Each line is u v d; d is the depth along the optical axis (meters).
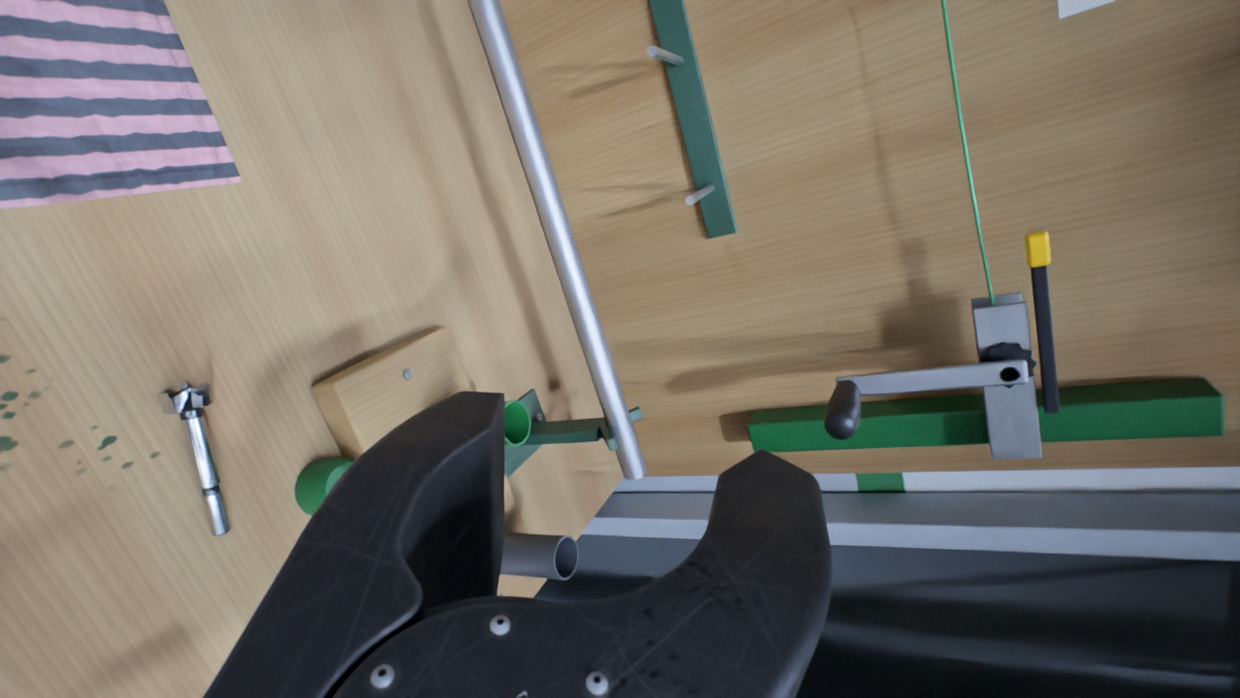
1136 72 0.426
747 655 0.087
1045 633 0.598
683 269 0.636
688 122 0.566
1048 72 0.447
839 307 0.580
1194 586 0.522
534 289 0.665
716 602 0.095
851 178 0.532
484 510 0.147
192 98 0.374
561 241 0.482
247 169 0.400
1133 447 0.517
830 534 0.635
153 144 0.352
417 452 0.124
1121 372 0.500
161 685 0.324
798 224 0.567
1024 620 0.602
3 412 0.284
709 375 0.672
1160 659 0.559
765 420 0.629
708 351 0.661
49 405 0.298
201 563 0.348
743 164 0.568
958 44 0.464
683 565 0.101
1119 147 0.446
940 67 0.474
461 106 0.596
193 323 0.360
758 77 0.534
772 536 0.113
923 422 0.550
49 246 0.306
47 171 0.308
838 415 0.452
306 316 0.424
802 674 0.089
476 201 0.598
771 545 0.110
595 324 0.505
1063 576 0.568
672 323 0.667
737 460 0.699
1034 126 0.463
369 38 0.505
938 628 0.649
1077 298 0.493
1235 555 0.478
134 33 0.351
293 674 0.078
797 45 0.511
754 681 0.084
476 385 0.566
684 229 0.619
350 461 0.409
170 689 0.328
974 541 0.568
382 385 0.437
